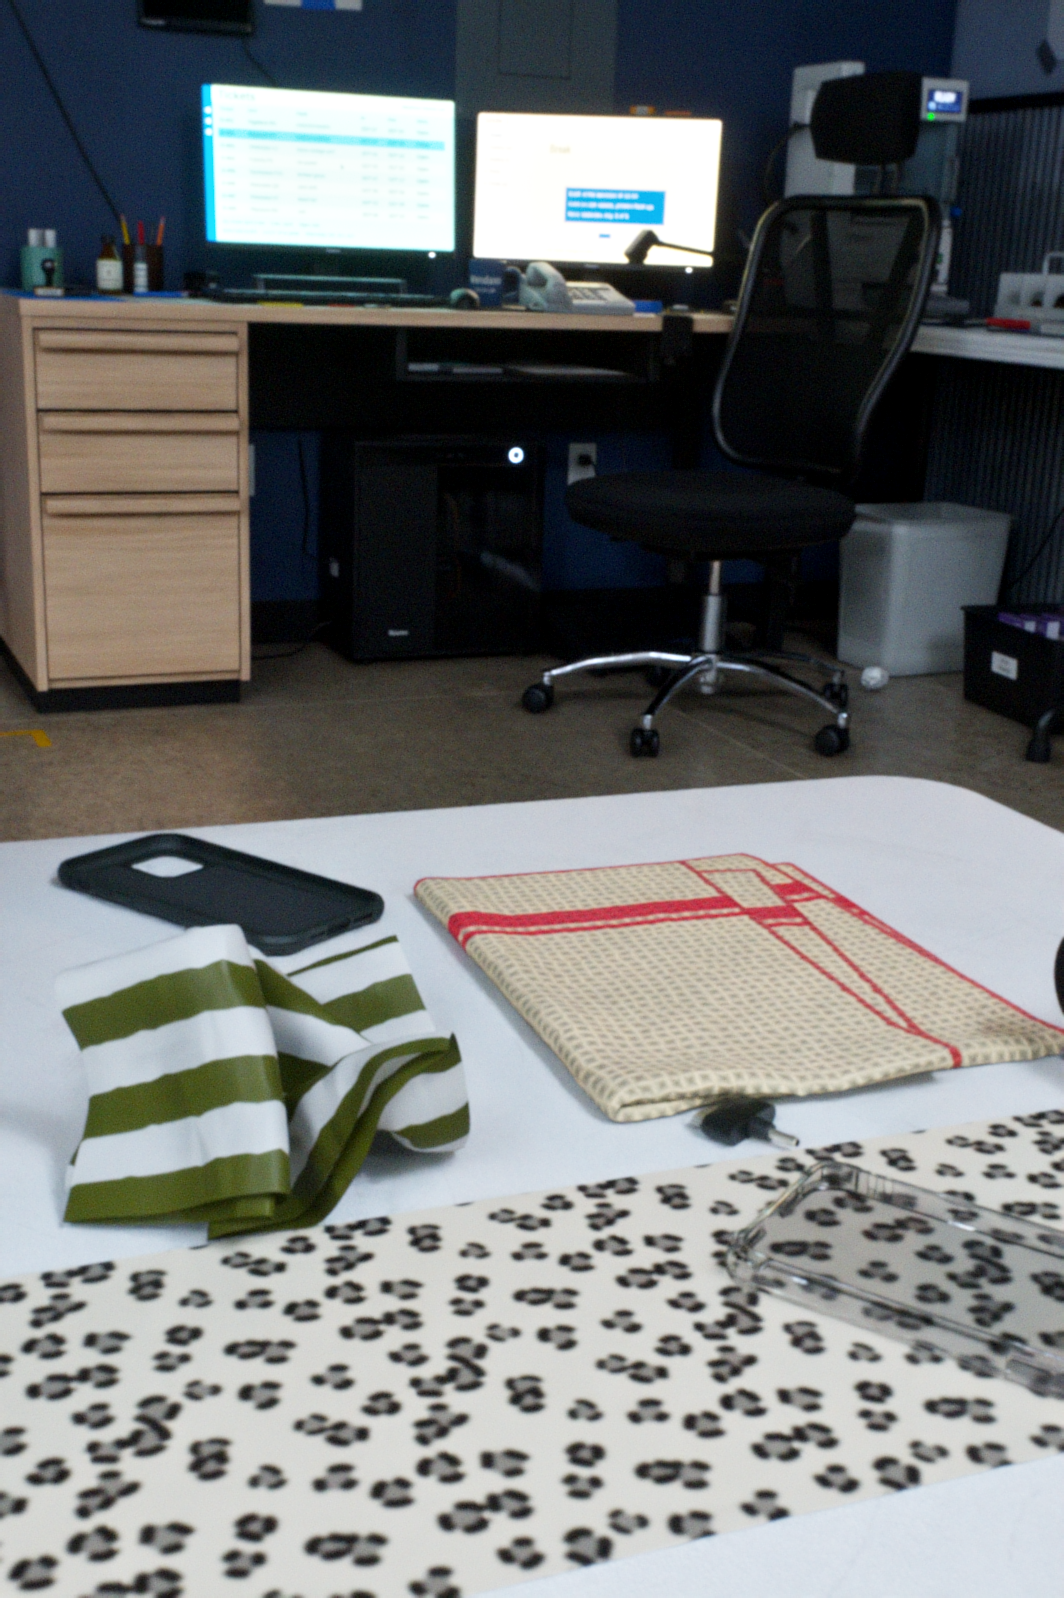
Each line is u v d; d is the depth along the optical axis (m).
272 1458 0.461
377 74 4.079
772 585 4.154
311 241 3.910
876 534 4.189
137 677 3.642
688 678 3.575
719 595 3.664
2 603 3.950
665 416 4.532
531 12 4.166
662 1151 0.628
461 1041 0.708
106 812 3.034
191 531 3.584
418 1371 0.499
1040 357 3.385
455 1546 0.433
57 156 3.875
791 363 3.751
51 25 3.803
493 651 4.252
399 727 3.637
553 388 4.399
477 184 4.144
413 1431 0.474
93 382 3.436
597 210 4.125
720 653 3.685
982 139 4.483
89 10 3.822
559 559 4.575
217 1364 0.499
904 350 3.455
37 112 3.838
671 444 4.604
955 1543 0.443
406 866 0.904
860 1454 0.472
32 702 3.690
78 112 3.867
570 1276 0.547
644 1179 0.606
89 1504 0.443
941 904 0.880
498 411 4.362
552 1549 0.433
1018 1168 0.624
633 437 4.559
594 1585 0.424
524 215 4.147
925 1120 0.659
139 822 2.990
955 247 4.611
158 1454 0.461
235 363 3.526
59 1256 0.550
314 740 3.519
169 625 3.619
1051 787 3.399
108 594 3.556
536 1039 0.712
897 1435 0.480
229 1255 0.552
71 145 3.880
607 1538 0.438
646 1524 0.443
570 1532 0.439
